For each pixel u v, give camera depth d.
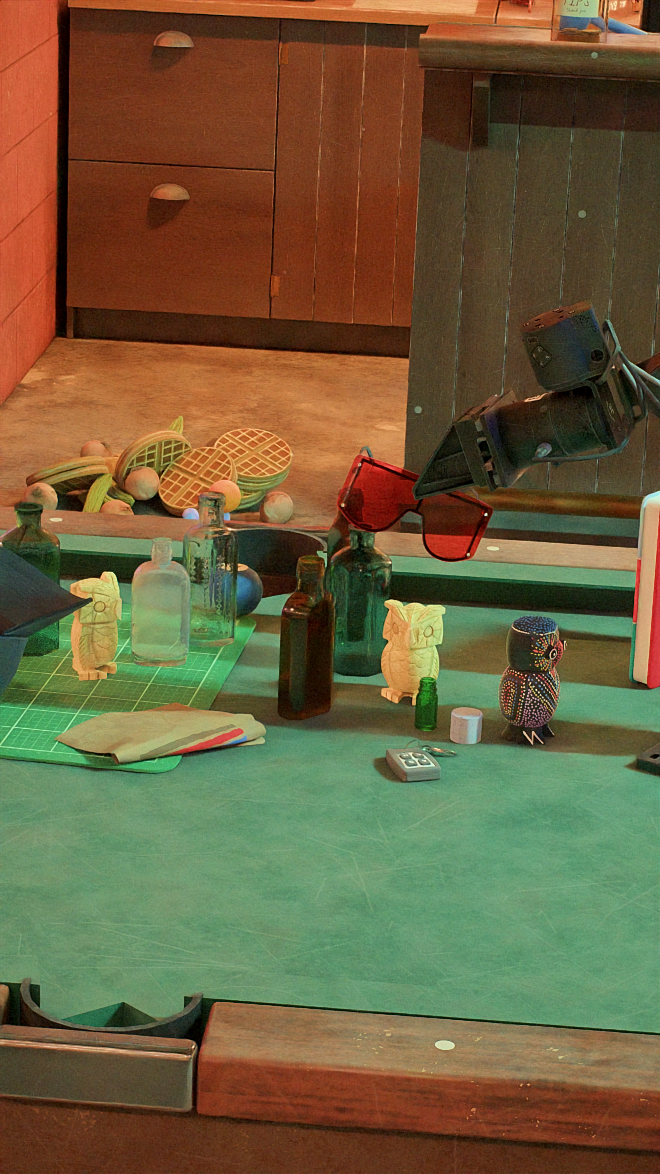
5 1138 1.983
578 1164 1.949
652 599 2.748
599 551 3.078
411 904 2.271
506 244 5.461
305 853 2.360
